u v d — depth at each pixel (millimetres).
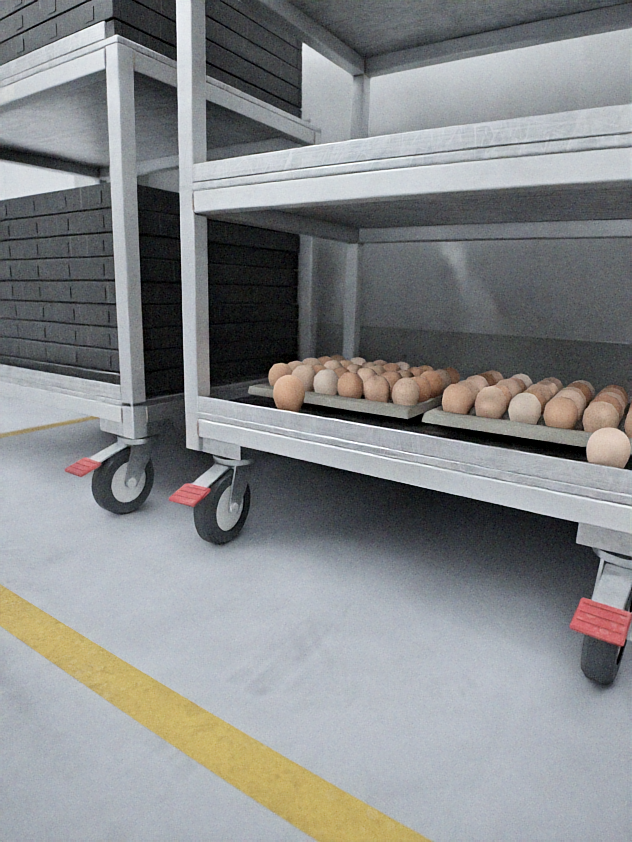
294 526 969
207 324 847
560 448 699
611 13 857
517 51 1074
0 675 571
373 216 994
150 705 538
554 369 1143
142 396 930
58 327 1041
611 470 542
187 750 485
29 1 920
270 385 963
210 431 850
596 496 554
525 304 1158
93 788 443
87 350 1001
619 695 565
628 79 981
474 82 1131
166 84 873
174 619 684
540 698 561
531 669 606
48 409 1835
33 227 1027
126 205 845
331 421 720
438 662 616
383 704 549
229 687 568
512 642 654
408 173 602
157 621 678
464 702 554
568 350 1121
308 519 1001
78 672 580
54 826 408
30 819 413
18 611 686
